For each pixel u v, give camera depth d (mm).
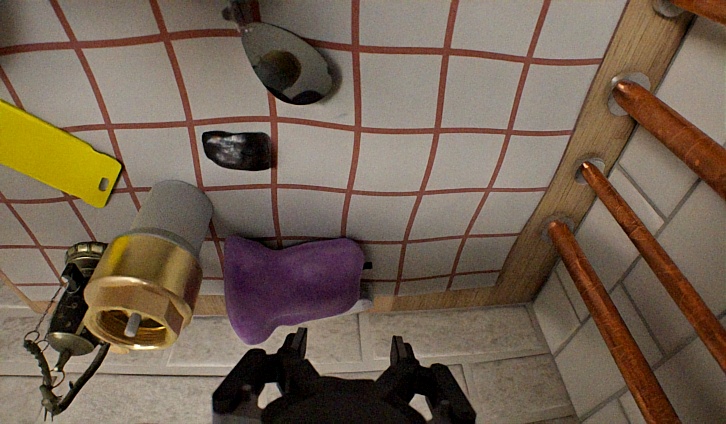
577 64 247
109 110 232
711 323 192
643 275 283
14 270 326
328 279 296
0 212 277
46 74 209
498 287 434
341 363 398
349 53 229
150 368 366
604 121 286
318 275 294
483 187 321
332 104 252
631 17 227
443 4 213
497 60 242
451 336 434
